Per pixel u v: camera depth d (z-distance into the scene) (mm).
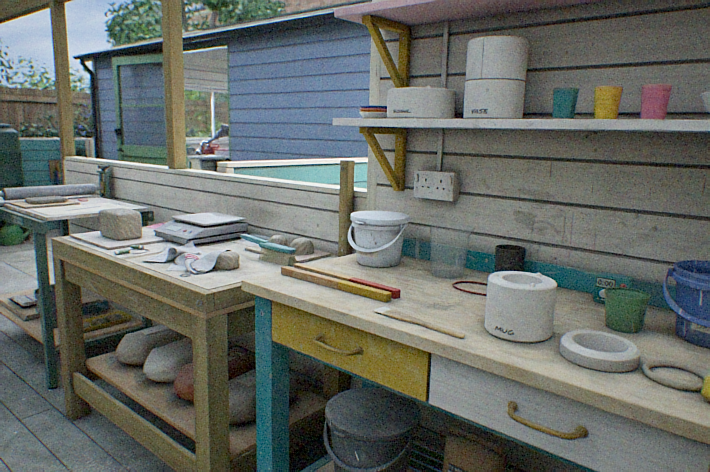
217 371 1591
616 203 1387
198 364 1589
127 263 1836
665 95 1168
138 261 1859
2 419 2319
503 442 1692
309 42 4056
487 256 1623
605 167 1393
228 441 1662
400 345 1181
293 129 4279
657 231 1333
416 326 1159
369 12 1538
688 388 888
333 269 1621
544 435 986
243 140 4705
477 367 1026
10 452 2088
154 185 2882
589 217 1435
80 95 8778
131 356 2285
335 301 1315
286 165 2863
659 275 1343
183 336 2435
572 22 1402
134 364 2300
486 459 1459
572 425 949
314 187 2096
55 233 6311
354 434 1457
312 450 2152
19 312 2963
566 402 951
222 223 2208
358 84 3793
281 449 1572
